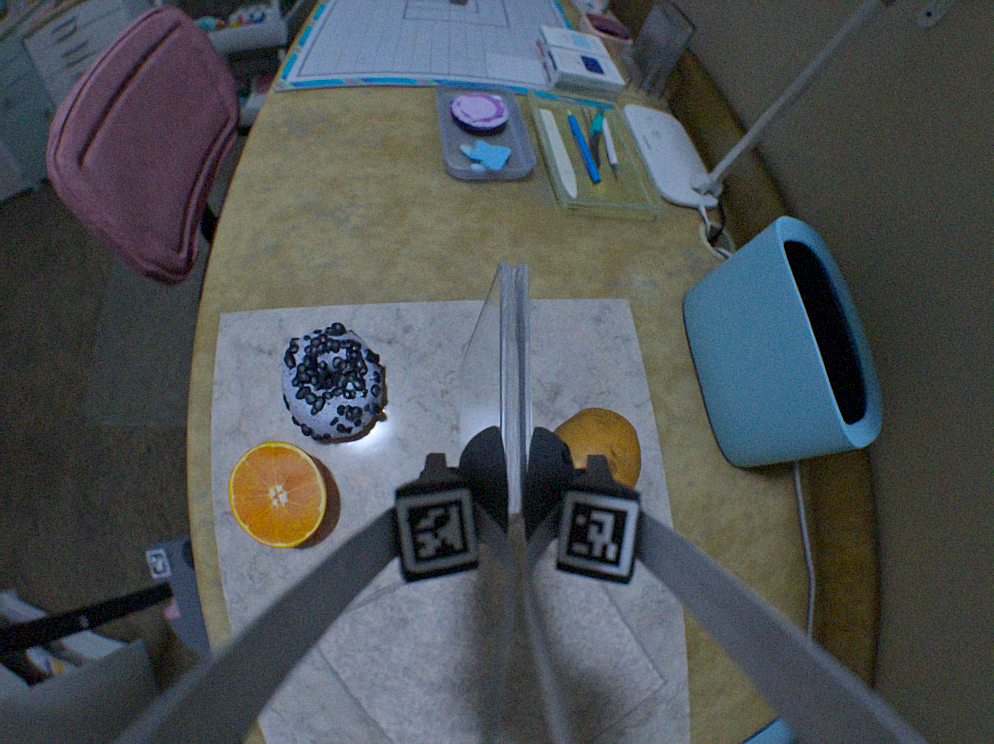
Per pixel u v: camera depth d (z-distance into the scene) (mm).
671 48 513
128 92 267
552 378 321
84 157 216
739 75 416
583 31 544
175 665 527
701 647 272
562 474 108
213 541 208
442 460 107
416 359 296
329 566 53
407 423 279
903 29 171
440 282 327
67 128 176
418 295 318
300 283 293
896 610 221
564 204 394
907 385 258
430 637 226
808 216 365
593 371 333
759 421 290
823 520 331
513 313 332
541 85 456
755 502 337
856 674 226
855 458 300
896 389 271
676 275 403
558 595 260
